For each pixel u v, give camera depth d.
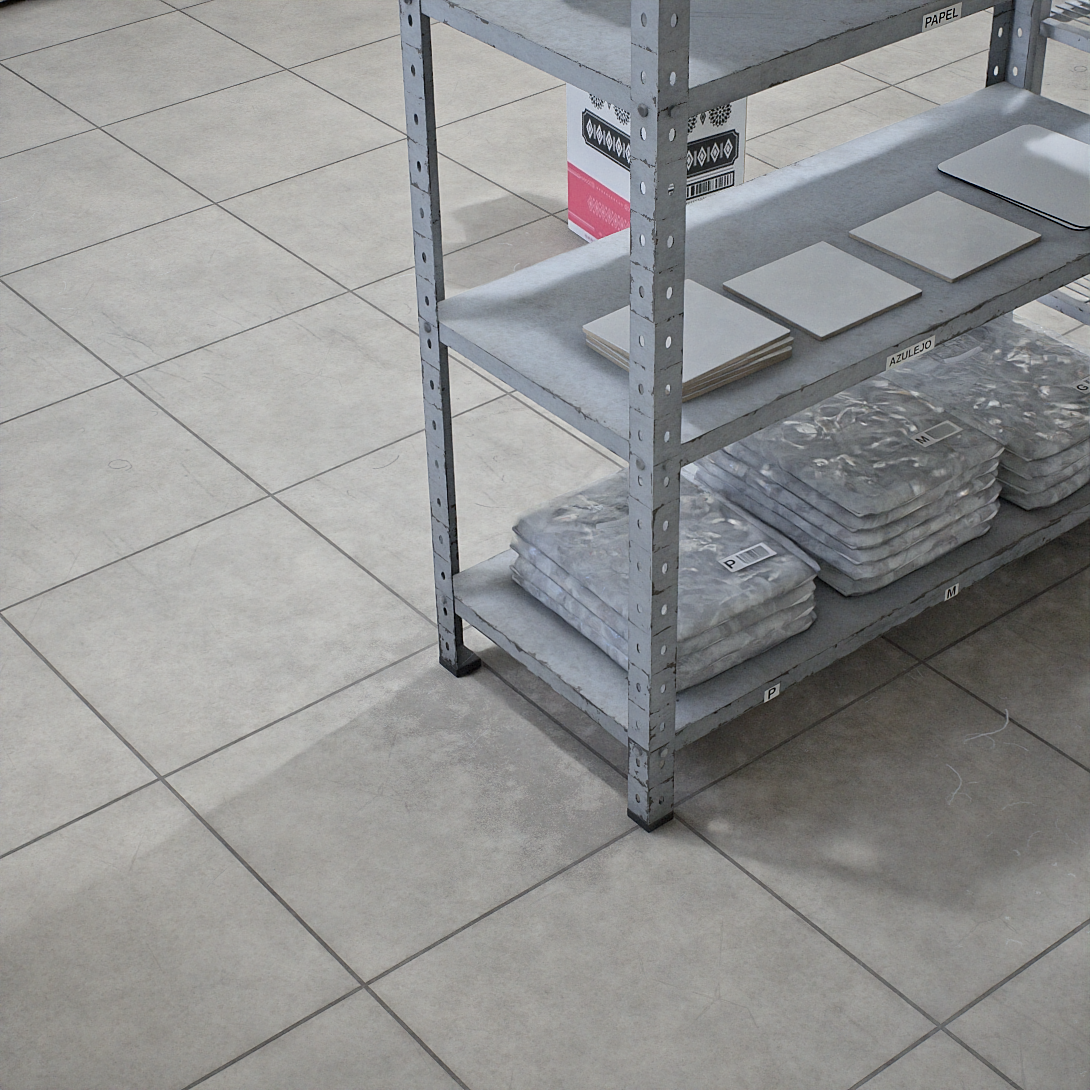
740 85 1.836
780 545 2.354
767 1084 1.985
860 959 2.112
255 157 3.667
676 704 2.254
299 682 2.487
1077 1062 2.000
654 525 2.034
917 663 2.494
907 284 2.242
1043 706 2.425
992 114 2.604
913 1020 2.046
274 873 2.228
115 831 2.285
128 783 2.348
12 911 2.190
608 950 2.129
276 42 4.090
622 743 2.387
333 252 3.373
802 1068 2.000
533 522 2.391
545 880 2.211
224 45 4.082
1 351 3.136
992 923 2.149
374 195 3.537
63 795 2.334
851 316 2.189
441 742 2.394
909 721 2.408
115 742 2.405
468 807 2.305
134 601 2.624
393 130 3.747
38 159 3.678
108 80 3.955
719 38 1.886
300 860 2.243
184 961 2.128
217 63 4.011
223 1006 2.078
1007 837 2.251
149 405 3.003
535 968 2.111
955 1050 2.014
